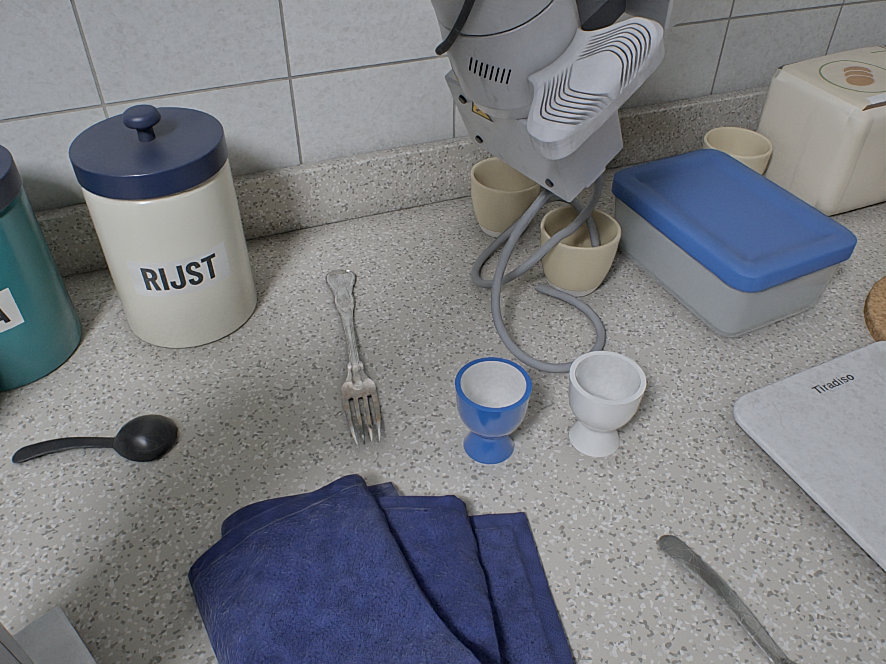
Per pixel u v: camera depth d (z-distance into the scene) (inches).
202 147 19.36
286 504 16.46
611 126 17.33
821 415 19.18
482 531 16.97
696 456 19.05
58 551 16.88
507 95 15.59
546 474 18.62
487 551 16.57
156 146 19.42
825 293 24.28
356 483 16.98
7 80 21.06
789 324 23.07
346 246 26.31
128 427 18.94
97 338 22.54
